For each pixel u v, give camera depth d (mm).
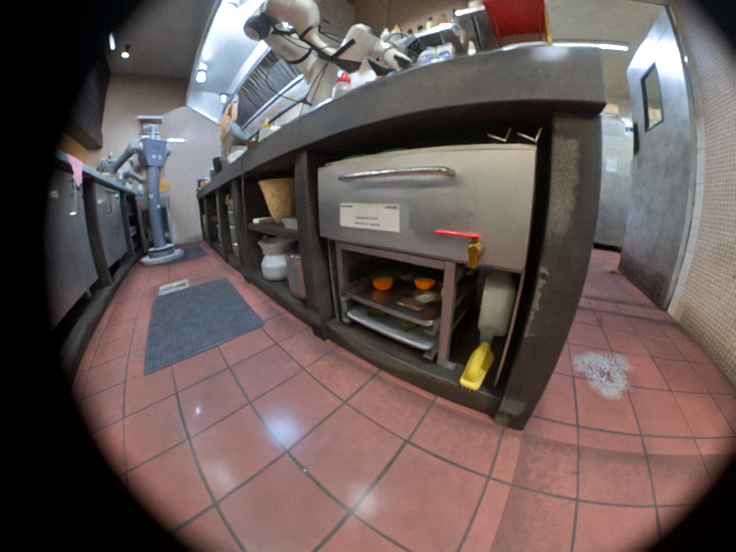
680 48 376
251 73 1552
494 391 440
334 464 302
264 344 643
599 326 776
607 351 607
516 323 736
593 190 245
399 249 475
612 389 436
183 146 1893
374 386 539
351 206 522
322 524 176
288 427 364
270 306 911
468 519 204
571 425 366
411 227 446
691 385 315
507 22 709
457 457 336
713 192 459
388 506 230
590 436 320
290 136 530
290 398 450
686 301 629
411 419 438
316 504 211
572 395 458
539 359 335
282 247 1015
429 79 299
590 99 194
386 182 454
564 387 493
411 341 549
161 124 1488
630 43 1077
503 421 400
